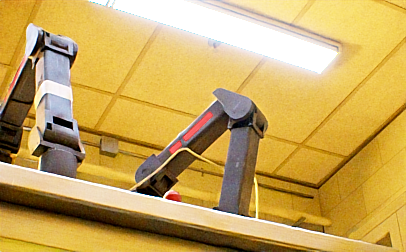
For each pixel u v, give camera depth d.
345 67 4.088
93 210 1.128
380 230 3.794
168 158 1.644
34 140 1.195
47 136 1.196
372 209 4.450
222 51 3.947
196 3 3.573
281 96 4.271
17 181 1.077
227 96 1.628
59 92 1.296
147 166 1.648
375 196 4.453
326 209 4.906
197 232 1.196
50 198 1.096
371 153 4.594
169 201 1.184
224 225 1.207
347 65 4.075
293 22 3.785
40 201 1.102
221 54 3.966
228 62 4.019
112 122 4.400
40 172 1.104
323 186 5.006
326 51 3.874
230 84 4.168
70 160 1.169
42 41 1.396
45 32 1.408
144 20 3.735
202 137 1.640
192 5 3.573
